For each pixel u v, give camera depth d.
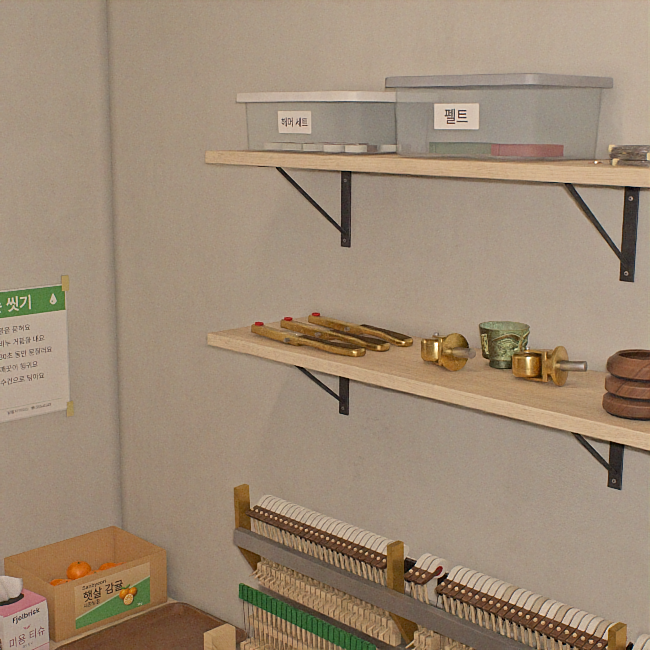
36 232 2.504
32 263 2.508
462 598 1.683
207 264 2.401
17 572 2.475
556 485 1.810
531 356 1.639
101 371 2.681
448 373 1.701
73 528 2.688
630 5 1.606
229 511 2.459
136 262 2.595
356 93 1.706
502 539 1.907
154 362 2.594
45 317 2.549
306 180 2.144
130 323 2.645
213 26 2.284
